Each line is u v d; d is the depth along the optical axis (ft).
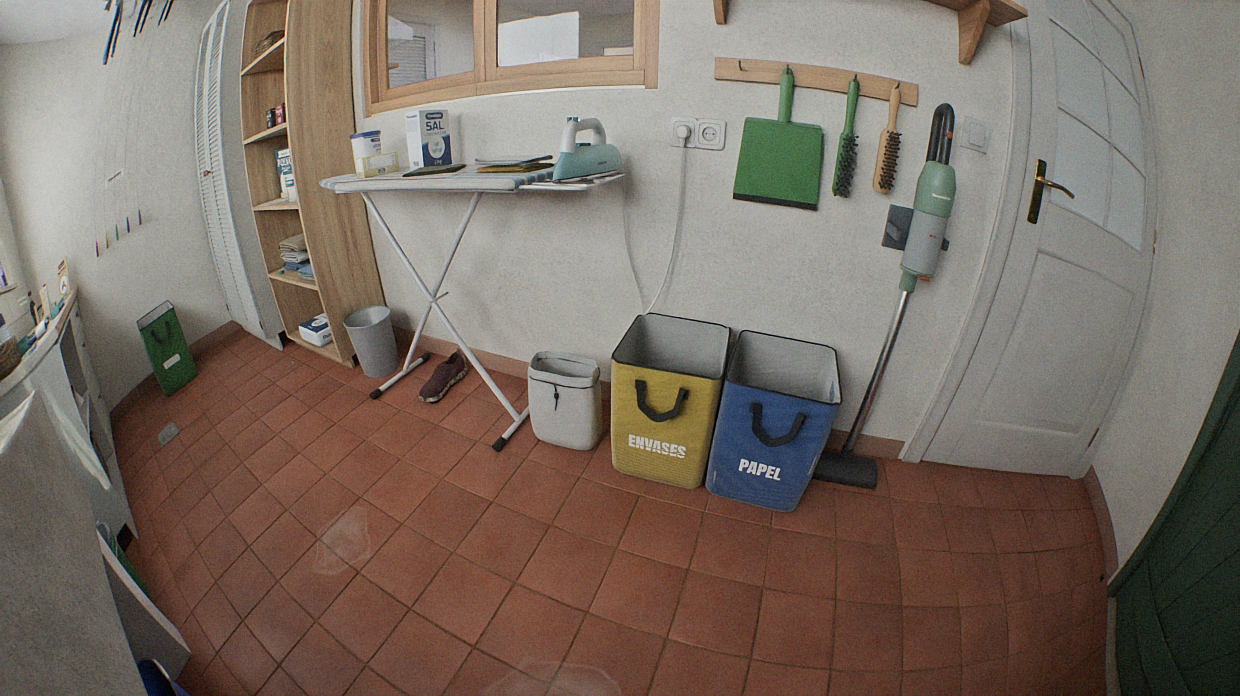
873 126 2.841
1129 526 1.306
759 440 3.250
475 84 3.938
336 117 4.308
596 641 2.492
